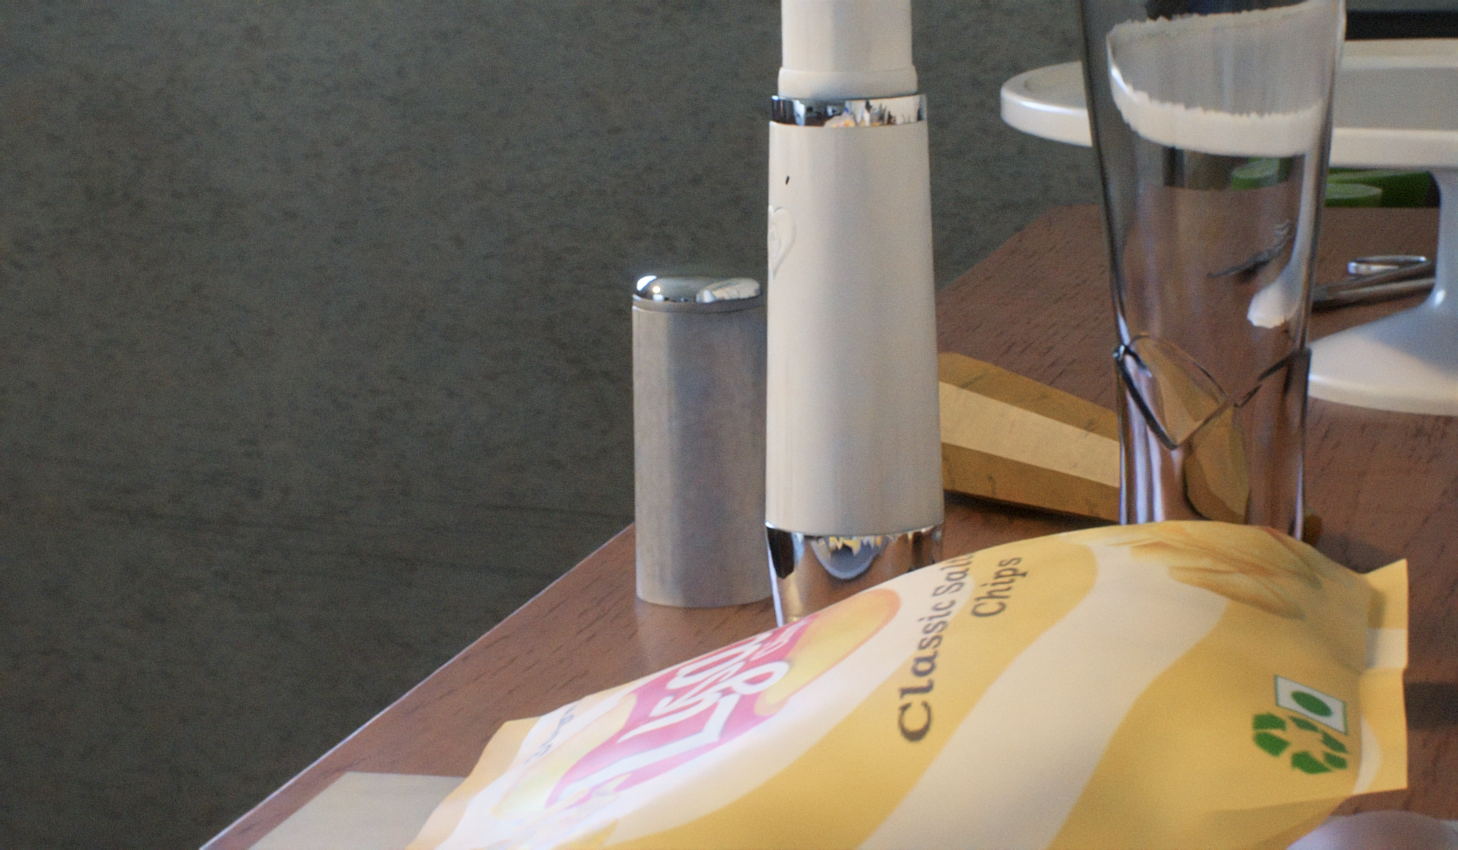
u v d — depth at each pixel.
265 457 2.416
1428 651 0.722
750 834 0.529
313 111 2.368
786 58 0.678
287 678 2.439
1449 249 1.006
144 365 2.424
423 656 2.414
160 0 2.379
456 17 2.336
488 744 0.637
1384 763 0.510
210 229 2.398
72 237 2.421
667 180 2.322
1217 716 0.513
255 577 2.432
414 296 2.373
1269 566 0.579
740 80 2.301
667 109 2.315
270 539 2.425
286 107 2.372
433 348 2.376
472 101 2.343
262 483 2.419
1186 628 0.537
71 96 2.404
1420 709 0.680
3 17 2.406
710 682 0.587
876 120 0.670
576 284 2.347
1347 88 1.029
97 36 2.393
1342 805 0.621
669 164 2.320
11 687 2.486
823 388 0.677
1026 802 0.516
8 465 2.459
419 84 2.349
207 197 2.394
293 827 0.613
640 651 0.737
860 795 0.526
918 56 2.273
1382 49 1.130
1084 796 0.515
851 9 0.669
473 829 0.573
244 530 2.428
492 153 2.345
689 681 0.598
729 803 0.532
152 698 2.464
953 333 1.112
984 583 0.568
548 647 0.741
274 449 2.413
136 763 2.475
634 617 0.765
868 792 0.526
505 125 2.340
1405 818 0.425
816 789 0.529
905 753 0.526
